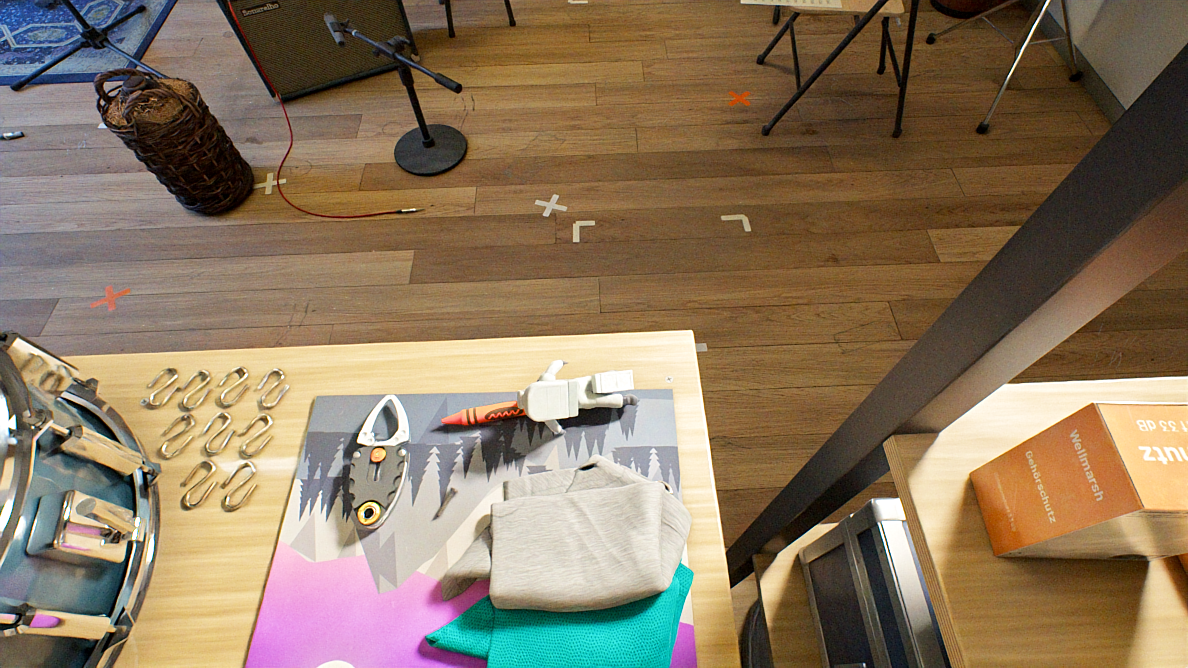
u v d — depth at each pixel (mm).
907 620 479
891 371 372
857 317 1649
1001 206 1862
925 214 1848
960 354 301
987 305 279
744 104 2138
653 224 1839
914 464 367
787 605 705
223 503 499
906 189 1907
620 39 2358
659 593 429
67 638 382
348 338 1631
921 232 1809
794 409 1504
